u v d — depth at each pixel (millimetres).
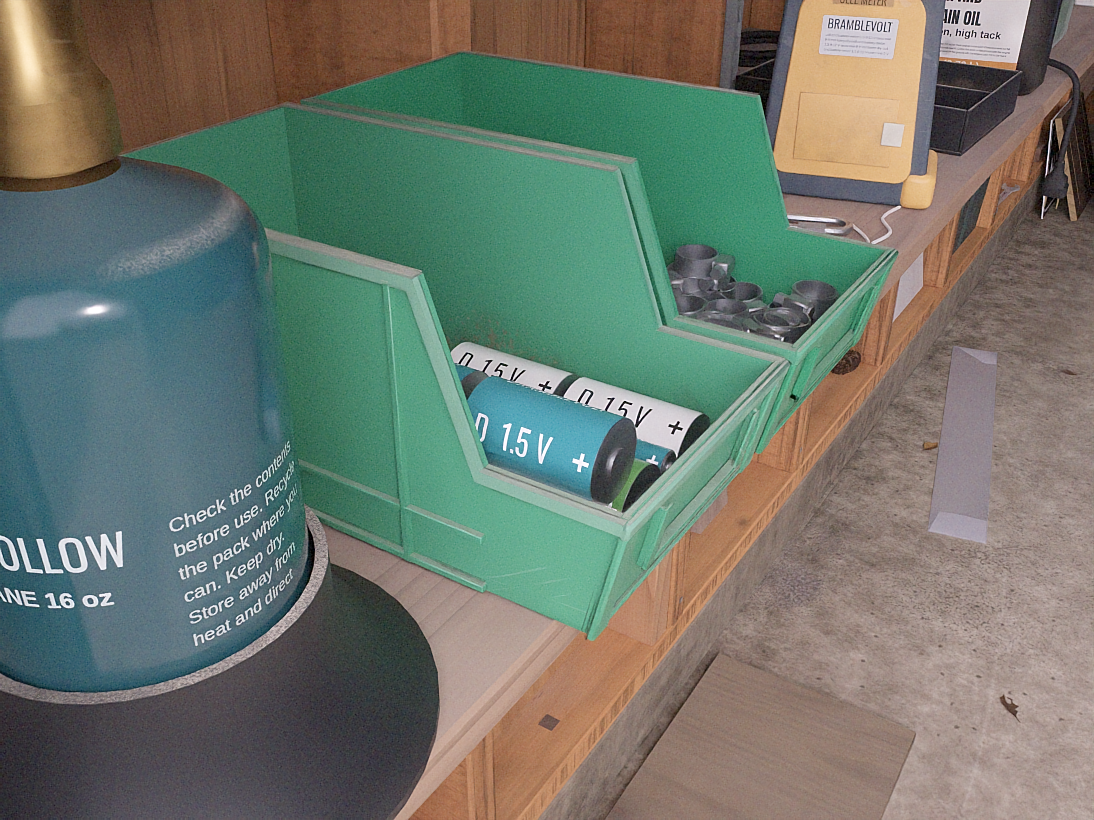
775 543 1636
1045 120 3078
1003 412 2063
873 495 1823
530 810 1098
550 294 500
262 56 708
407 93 617
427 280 539
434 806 1009
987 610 1571
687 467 382
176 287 247
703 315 544
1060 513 1780
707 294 590
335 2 664
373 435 406
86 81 248
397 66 659
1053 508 1792
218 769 298
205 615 285
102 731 285
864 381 1865
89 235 244
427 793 351
